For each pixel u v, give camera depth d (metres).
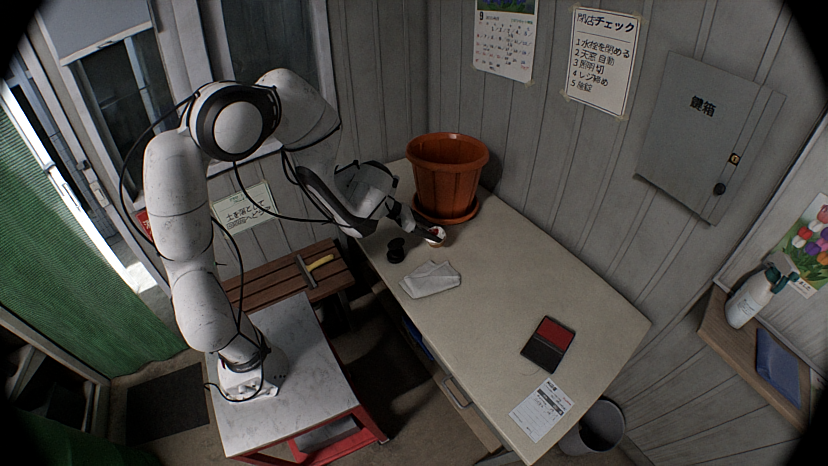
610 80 0.589
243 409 0.557
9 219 0.422
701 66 0.317
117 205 0.790
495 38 0.864
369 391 1.289
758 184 0.328
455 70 1.134
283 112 0.384
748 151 0.294
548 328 0.719
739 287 0.406
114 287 0.876
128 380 1.111
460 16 0.942
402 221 0.805
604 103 0.640
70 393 0.734
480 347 0.709
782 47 0.193
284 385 0.623
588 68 0.630
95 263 0.769
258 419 0.543
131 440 0.836
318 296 1.226
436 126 1.442
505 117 1.012
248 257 1.352
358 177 0.645
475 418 1.012
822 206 0.204
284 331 0.748
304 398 0.602
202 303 0.366
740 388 0.410
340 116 1.218
